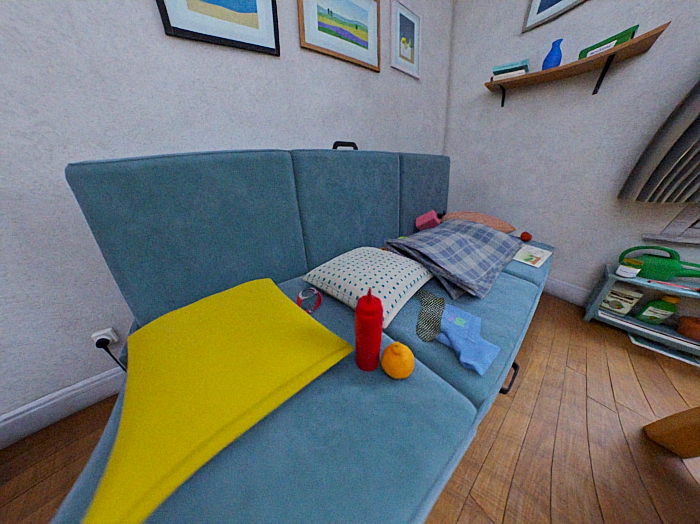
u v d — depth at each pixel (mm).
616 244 909
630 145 796
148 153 581
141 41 479
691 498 446
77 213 508
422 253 717
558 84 928
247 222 659
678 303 804
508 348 434
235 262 665
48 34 404
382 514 204
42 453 536
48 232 482
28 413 559
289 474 244
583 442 512
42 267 493
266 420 316
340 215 889
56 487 476
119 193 433
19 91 404
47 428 587
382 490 225
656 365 715
